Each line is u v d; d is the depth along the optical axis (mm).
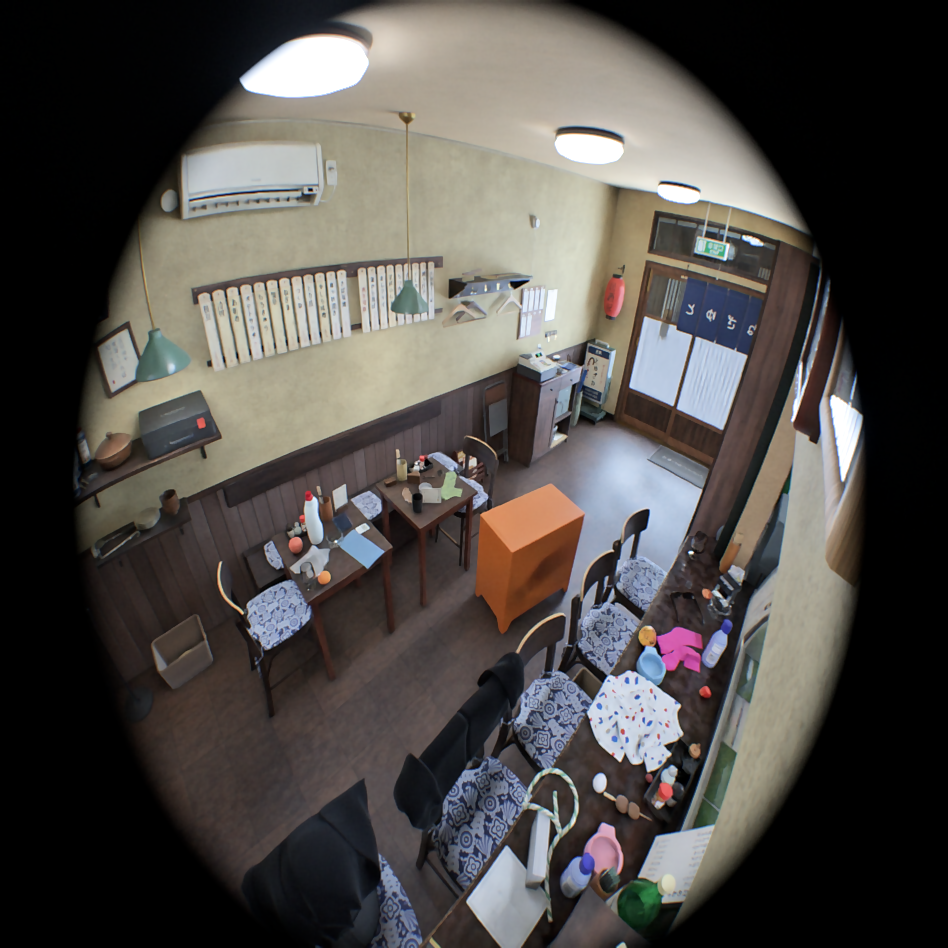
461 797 1361
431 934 845
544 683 1738
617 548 2155
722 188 2682
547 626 1656
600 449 4968
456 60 1109
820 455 377
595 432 5343
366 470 3178
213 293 1865
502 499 3995
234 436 2257
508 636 2731
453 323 3320
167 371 1407
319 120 1919
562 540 2681
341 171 2145
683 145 1739
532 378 4075
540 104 1543
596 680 2309
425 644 2641
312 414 2624
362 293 2549
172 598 2263
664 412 5134
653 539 3641
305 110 1681
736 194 2729
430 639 2674
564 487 4237
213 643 2483
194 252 1730
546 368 4031
